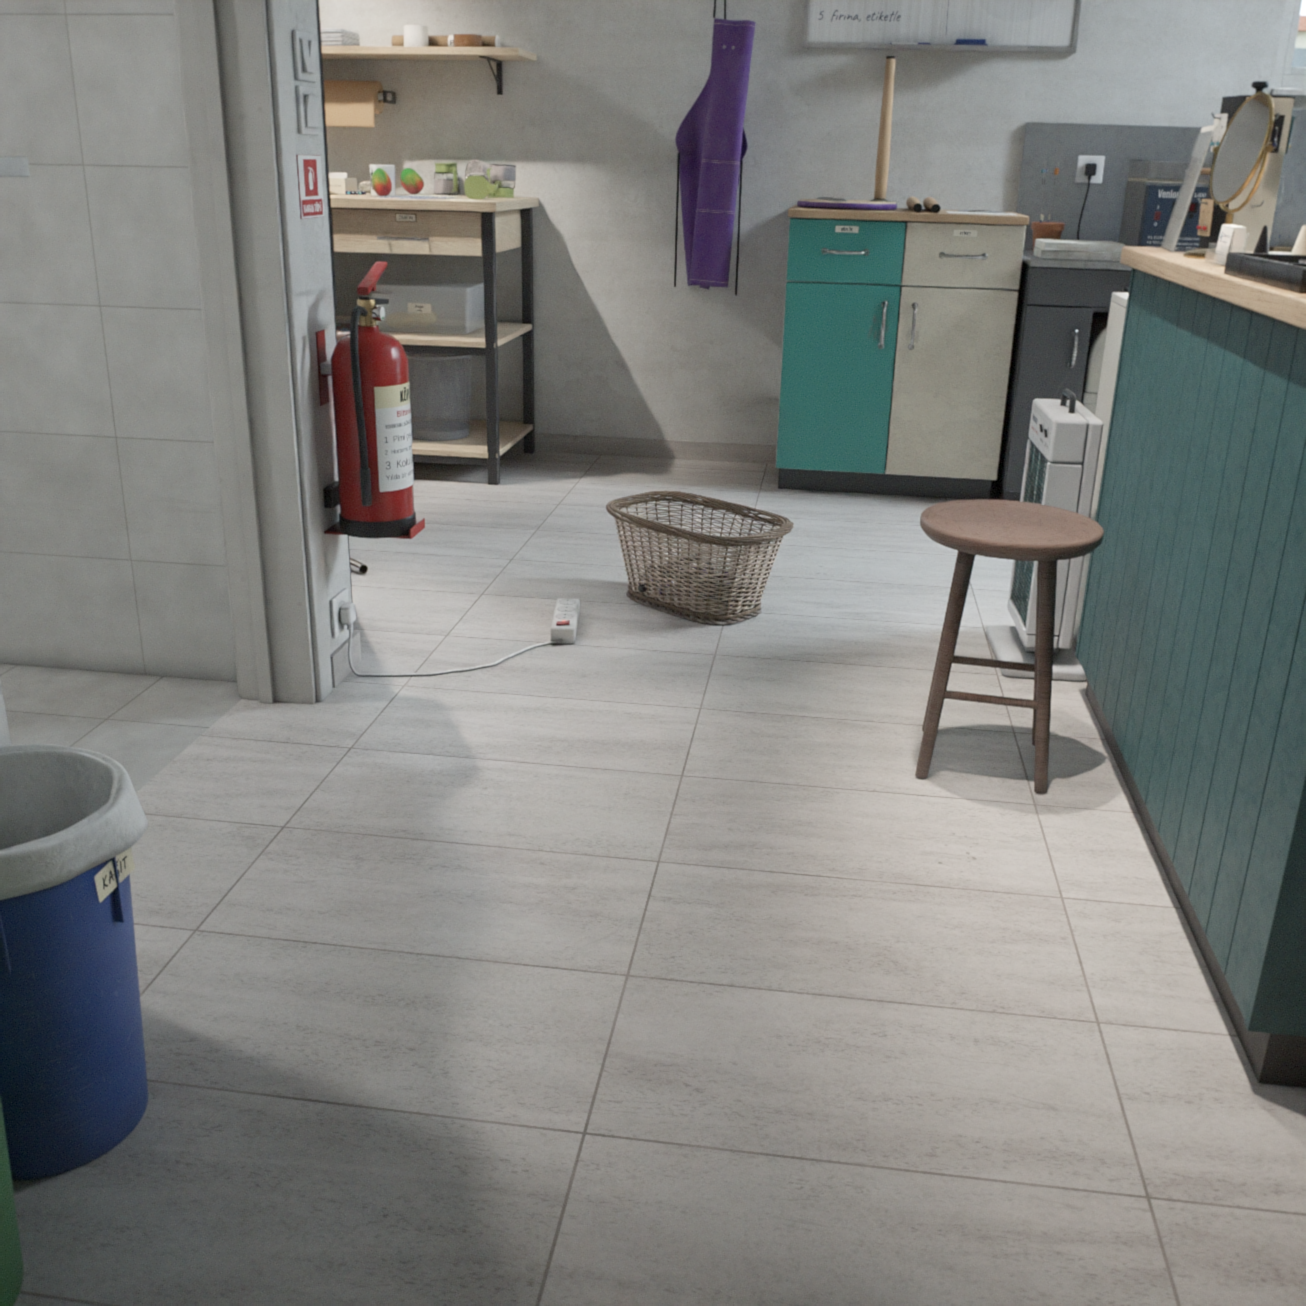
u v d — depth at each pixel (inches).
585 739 96.36
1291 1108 59.81
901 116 168.11
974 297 157.93
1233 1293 49.75
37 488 101.53
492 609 123.50
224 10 84.04
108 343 96.53
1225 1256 51.47
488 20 170.93
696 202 174.64
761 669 110.52
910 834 83.80
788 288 160.60
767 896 76.31
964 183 169.88
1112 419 98.79
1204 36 160.06
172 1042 62.45
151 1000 65.50
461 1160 55.59
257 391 92.85
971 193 170.19
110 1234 51.21
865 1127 58.10
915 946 71.75
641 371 184.42
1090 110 164.77
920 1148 56.91
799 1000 66.87
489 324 162.70
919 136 168.65
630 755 93.96
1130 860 81.25
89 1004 52.48
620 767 92.06
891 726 99.91
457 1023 64.42
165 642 104.75
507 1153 56.05
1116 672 91.80
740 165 170.74
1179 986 68.71
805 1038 63.96
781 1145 56.91
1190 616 74.54
